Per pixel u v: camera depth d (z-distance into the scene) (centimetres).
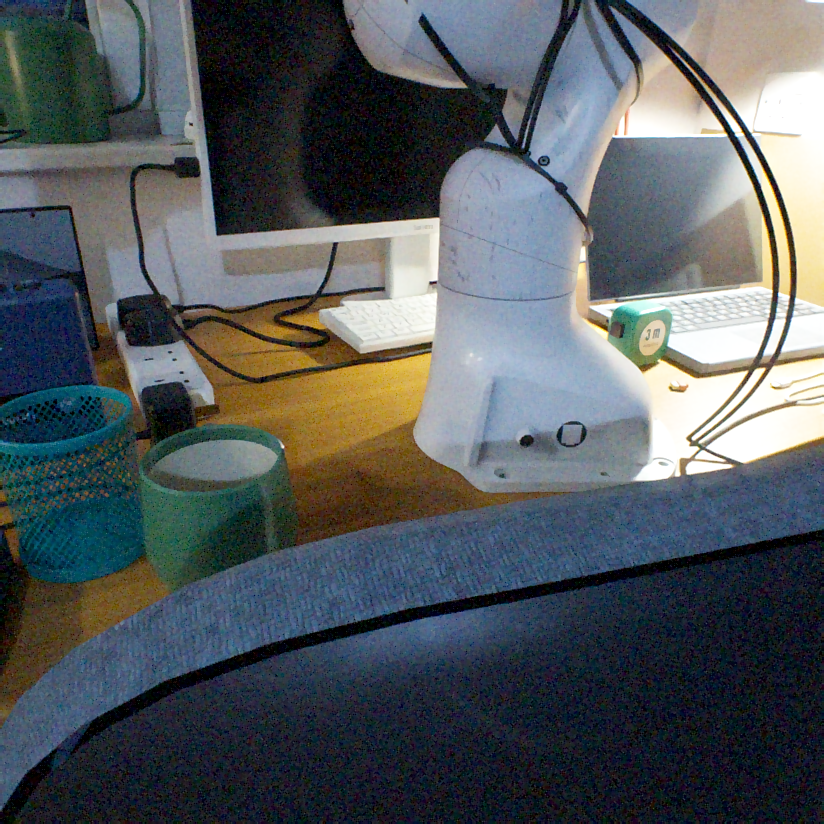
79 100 80.1
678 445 59.1
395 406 65.0
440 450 55.2
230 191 72.3
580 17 41.8
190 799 12.8
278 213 75.7
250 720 12.4
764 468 16.2
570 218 47.6
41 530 45.9
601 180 87.9
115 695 12.9
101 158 77.7
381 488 52.0
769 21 105.5
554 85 45.9
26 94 77.7
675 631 13.1
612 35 43.3
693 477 16.2
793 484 15.1
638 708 13.3
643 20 38.3
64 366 53.4
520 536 13.4
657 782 13.9
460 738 12.7
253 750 12.4
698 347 76.9
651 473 53.1
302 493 51.2
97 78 82.0
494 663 12.5
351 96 74.3
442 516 15.3
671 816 14.2
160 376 62.8
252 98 69.6
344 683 12.3
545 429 52.3
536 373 50.6
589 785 13.5
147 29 90.2
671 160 91.6
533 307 49.3
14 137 74.8
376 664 12.4
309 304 90.0
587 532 13.6
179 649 12.8
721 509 14.4
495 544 13.3
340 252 98.4
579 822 13.7
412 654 12.4
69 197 79.5
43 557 43.4
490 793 13.1
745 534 13.9
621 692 13.0
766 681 14.1
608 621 12.9
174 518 35.5
